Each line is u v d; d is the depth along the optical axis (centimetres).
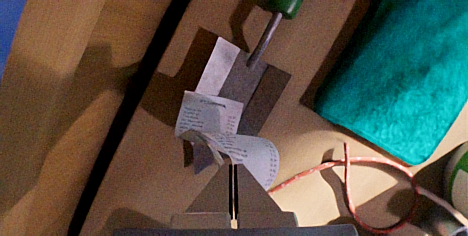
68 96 16.3
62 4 9.3
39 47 9.4
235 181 13.9
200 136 20.9
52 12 9.0
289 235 9.2
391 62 23.4
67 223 30.9
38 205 19.8
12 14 5.1
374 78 23.9
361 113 25.2
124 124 33.3
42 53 9.8
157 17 23.7
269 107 24.0
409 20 20.8
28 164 12.9
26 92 10.0
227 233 9.3
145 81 31.7
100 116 23.7
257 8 23.1
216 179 13.9
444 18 21.6
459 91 24.1
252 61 23.4
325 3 22.8
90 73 17.5
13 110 9.7
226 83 24.7
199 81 25.1
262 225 11.0
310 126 26.0
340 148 26.5
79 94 17.6
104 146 30.0
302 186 27.8
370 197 28.0
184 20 23.6
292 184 27.8
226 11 23.3
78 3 10.2
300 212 28.7
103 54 17.8
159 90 25.5
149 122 26.4
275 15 21.0
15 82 9.1
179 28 23.8
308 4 22.9
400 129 25.5
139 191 28.7
